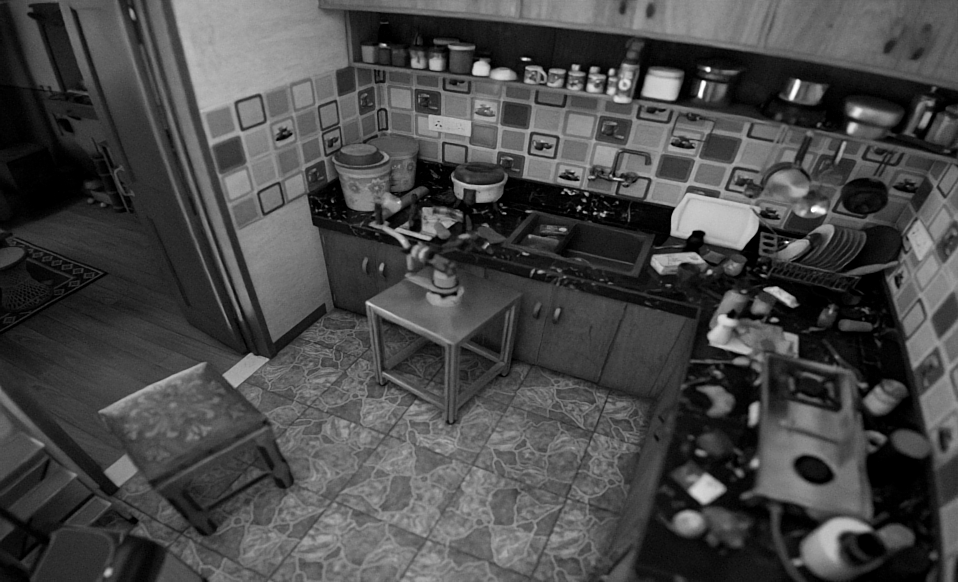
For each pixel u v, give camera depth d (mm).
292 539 1883
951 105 1650
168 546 1814
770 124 1886
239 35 1804
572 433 2372
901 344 1700
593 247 2682
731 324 1795
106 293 3097
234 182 2053
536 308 2410
